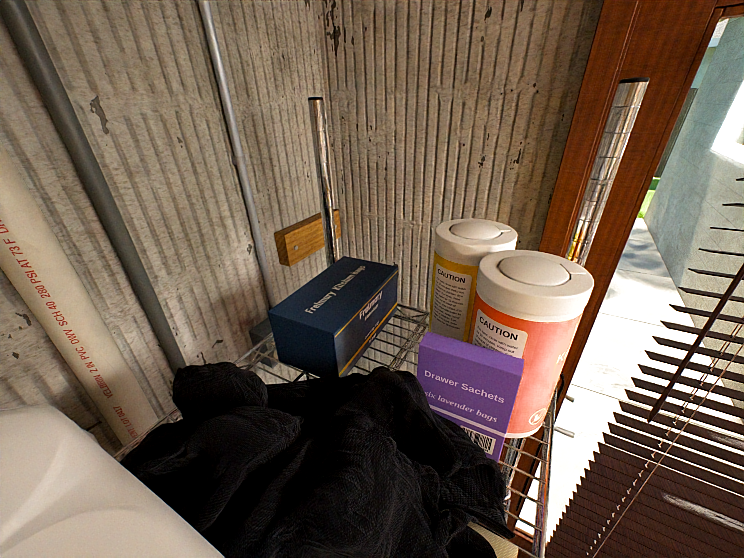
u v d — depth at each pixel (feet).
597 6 1.785
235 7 1.973
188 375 1.213
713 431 2.527
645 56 1.855
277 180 2.561
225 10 1.925
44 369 1.563
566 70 1.959
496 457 1.199
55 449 0.606
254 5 2.076
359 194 3.092
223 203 2.189
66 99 1.360
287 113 2.500
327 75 2.724
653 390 2.479
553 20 1.893
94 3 1.435
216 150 2.063
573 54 1.914
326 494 0.751
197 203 2.031
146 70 1.649
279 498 0.787
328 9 2.488
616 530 3.287
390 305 1.976
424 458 1.090
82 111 1.474
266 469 0.875
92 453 1.834
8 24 1.208
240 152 2.138
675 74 1.830
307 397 1.334
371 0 2.314
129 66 1.586
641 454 2.787
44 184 1.419
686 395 2.462
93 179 1.490
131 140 1.657
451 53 2.212
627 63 1.901
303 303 1.627
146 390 2.018
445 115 2.402
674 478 2.754
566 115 2.052
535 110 2.119
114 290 1.740
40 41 1.266
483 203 2.547
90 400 1.762
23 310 1.452
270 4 2.173
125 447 1.330
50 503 0.556
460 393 1.154
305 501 0.747
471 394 1.131
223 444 0.837
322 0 2.481
